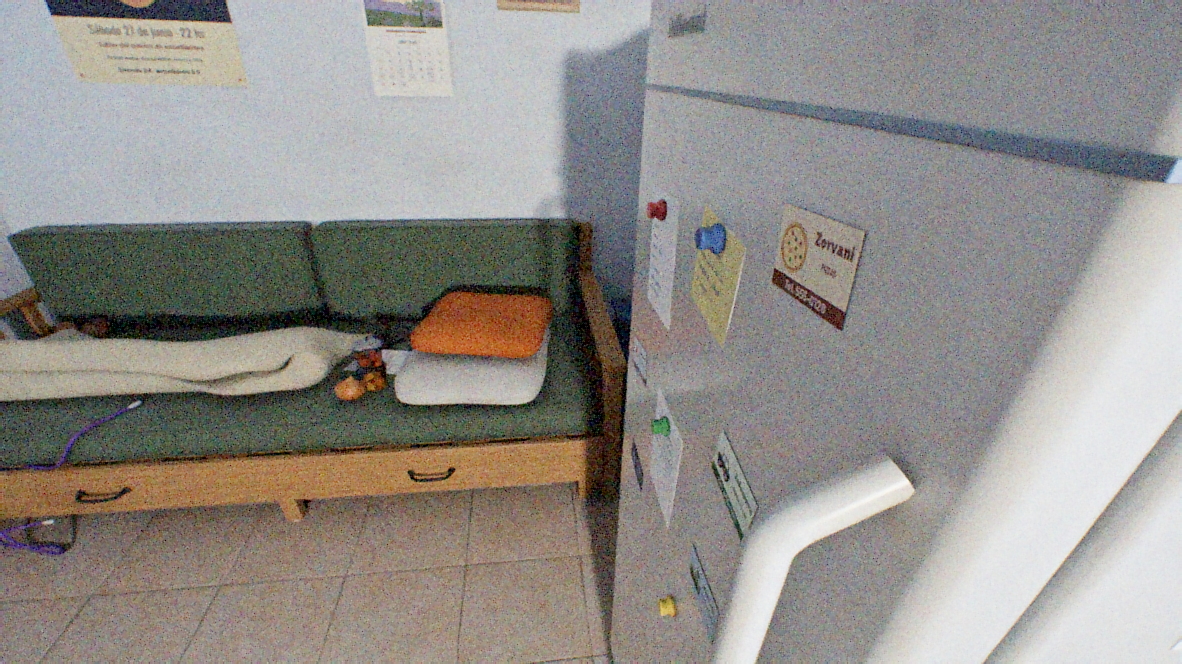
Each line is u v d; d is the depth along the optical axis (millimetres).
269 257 1789
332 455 1456
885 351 212
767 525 211
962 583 187
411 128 1799
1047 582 217
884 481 199
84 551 1472
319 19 1597
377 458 1479
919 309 192
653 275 602
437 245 1851
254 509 1639
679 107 472
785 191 287
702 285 433
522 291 1989
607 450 1608
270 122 1727
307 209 1891
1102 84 125
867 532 229
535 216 2023
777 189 296
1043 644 225
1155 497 178
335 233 1784
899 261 201
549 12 1673
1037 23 140
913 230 193
